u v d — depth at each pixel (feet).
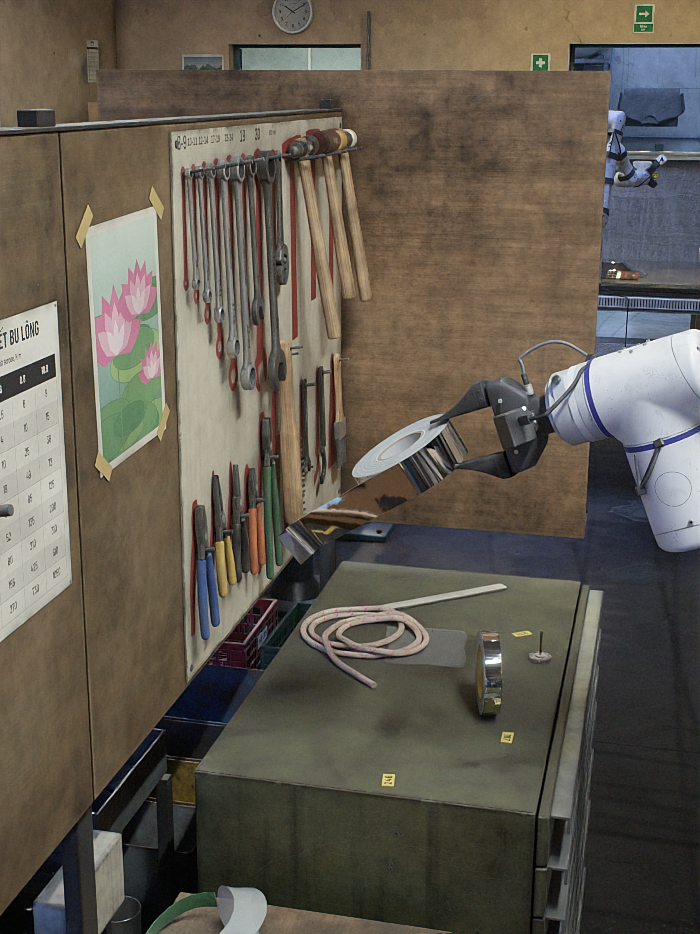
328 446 8.041
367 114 7.810
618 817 11.168
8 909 5.514
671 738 12.526
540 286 7.841
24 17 28.141
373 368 8.212
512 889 5.706
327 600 7.893
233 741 6.193
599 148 7.557
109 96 8.144
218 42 32.237
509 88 7.585
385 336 8.140
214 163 5.682
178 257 5.342
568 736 6.321
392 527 18.214
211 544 5.995
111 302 4.744
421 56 31.216
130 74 8.077
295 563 15.505
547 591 8.051
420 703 6.584
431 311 8.032
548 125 7.589
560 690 7.230
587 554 17.437
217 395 5.936
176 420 5.481
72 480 4.533
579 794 6.418
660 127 43.430
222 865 6.019
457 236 7.876
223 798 5.923
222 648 13.311
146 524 5.232
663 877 10.324
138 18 32.537
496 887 5.721
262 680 6.829
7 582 4.111
